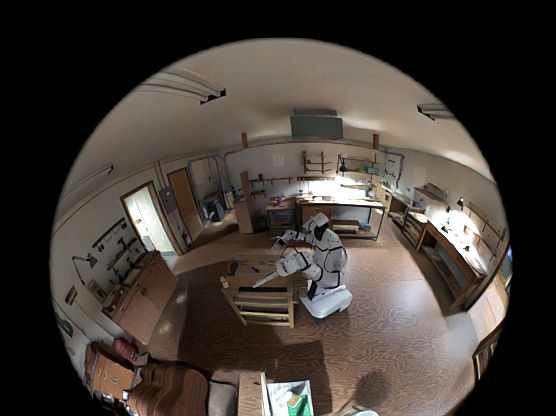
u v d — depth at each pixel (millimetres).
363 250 2937
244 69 264
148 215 2635
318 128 1256
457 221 1585
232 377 822
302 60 201
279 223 3319
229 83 390
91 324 840
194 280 2737
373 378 1210
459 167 986
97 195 918
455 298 1421
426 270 2267
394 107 502
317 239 1269
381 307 1919
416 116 450
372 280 2325
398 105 431
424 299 1814
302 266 802
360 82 319
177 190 3015
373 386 1133
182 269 3038
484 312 930
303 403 873
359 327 1764
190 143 1899
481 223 854
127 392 783
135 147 725
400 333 1541
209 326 1982
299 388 985
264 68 280
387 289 2135
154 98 210
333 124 1185
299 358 1581
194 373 668
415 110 358
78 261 730
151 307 1855
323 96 692
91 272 1004
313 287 1689
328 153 2563
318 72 311
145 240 3478
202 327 1969
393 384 1061
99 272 1176
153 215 2631
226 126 1528
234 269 1627
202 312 2173
